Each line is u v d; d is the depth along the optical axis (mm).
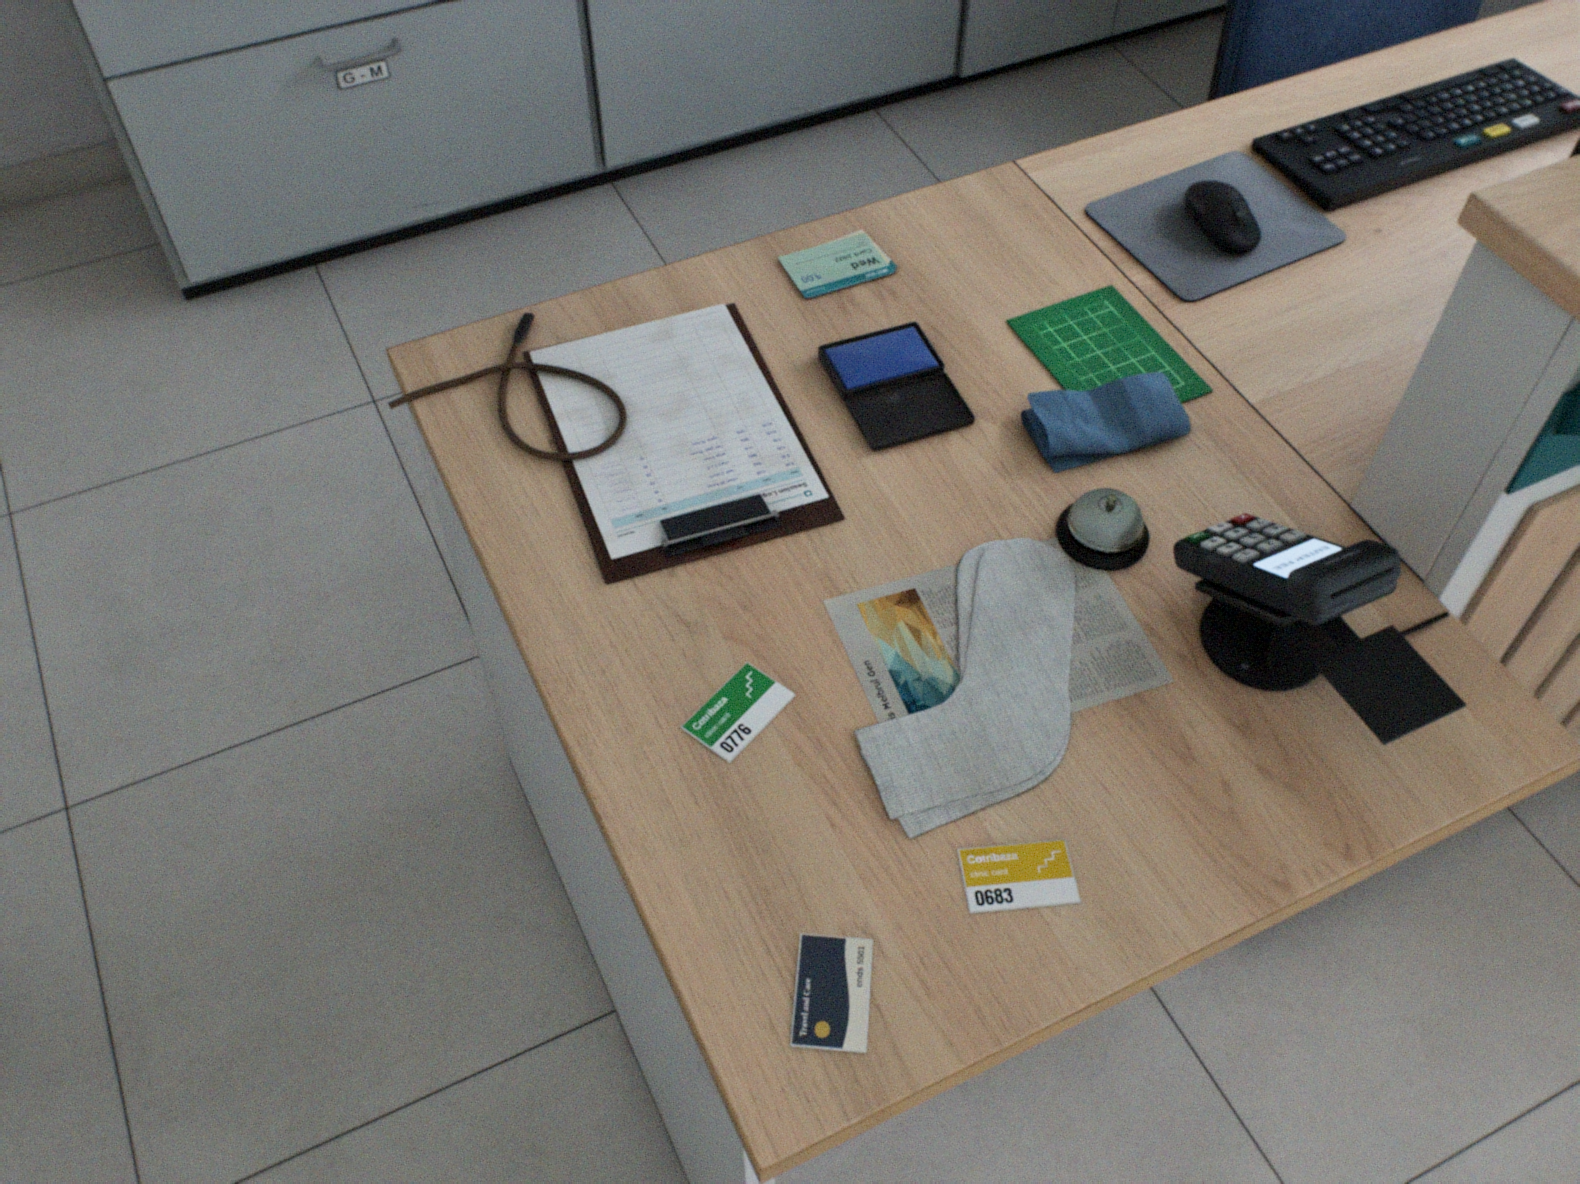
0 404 2431
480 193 2659
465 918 1848
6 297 2604
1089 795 1123
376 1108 1695
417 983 1792
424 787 1969
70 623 2141
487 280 2645
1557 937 1843
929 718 1160
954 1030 1003
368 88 2411
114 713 2041
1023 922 1055
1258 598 1131
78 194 2798
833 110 2955
